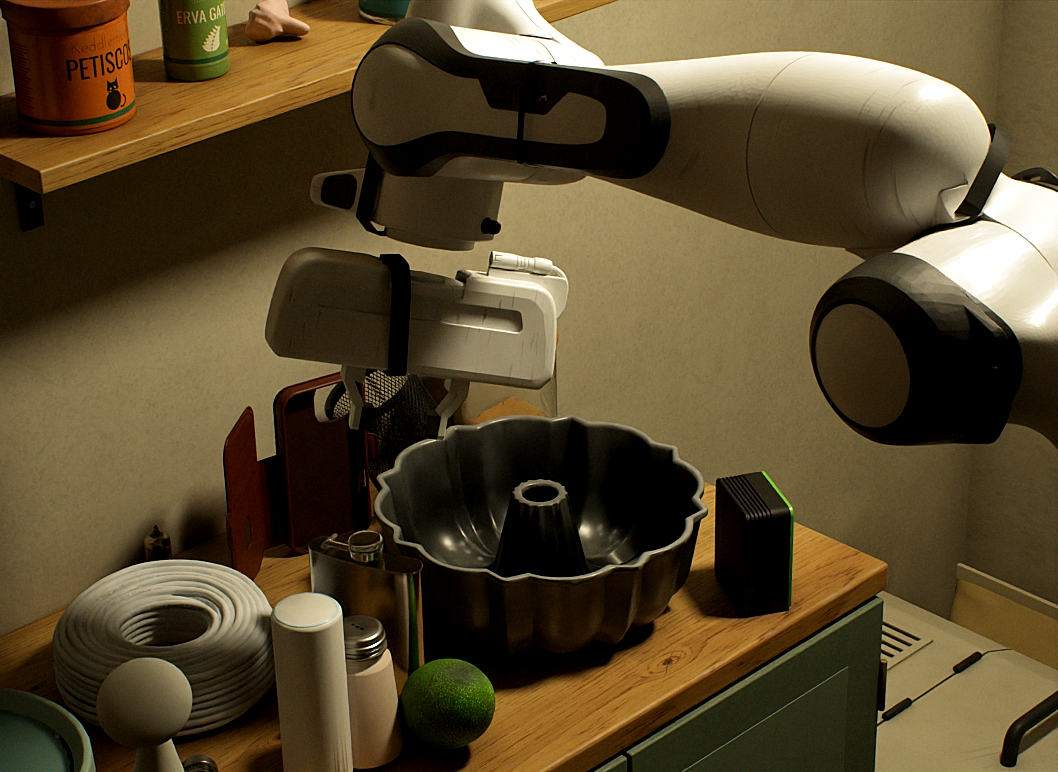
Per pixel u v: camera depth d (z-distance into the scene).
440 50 1.483
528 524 1.897
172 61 1.775
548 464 2.028
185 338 1.965
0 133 1.693
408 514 1.964
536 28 1.582
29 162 1.642
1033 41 2.635
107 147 1.664
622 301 2.346
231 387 2.018
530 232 2.220
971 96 2.661
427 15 1.612
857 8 2.464
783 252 2.507
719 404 2.512
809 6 2.407
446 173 1.531
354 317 1.656
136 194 1.883
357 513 2.048
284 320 1.643
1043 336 1.235
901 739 2.447
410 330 1.666
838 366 1.259
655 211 2.338
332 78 1.787
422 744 1.777
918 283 1.240
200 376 1.990
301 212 2.012
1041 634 2.772
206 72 1.776
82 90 1.670
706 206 1.396
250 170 1.958
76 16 1.643
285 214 2.000
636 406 2.414
